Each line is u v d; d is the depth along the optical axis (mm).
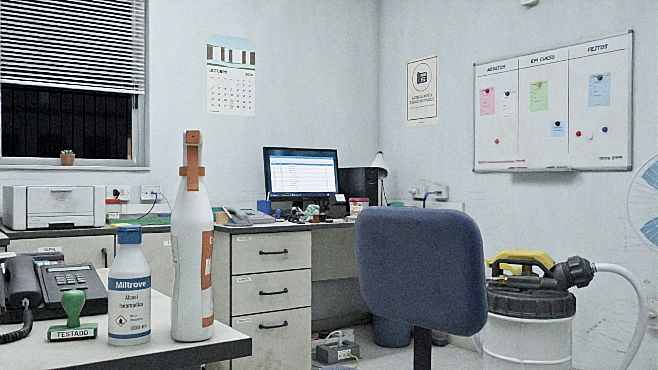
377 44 3998
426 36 3625
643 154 2522
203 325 761
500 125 3142
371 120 3977
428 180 3616
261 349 2719
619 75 2597
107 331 811
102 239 2559
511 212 3098
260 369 2718
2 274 977
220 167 3380
